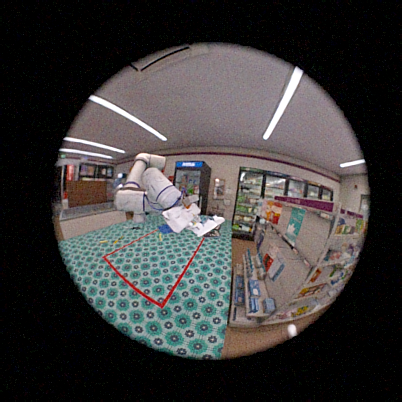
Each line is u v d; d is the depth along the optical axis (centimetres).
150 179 31.3
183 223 27.3
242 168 232.9
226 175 245.3
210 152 248.8
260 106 81.7
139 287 26.4
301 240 44.6
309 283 36.1
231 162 238.3
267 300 43.9
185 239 82.2
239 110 100.5
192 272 45.8
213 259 60.1
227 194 249.5
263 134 145.4
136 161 57.3
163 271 41.6
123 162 360.9
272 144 171.9
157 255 53.3
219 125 148.4
